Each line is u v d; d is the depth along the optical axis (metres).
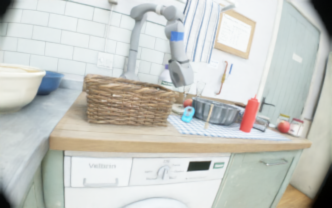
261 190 0.812
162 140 0.477
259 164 0.732
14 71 0.514
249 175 0.728
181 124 0.665
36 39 0.779
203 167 0.593
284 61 1.446
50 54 0.823
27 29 0.750
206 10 0.818
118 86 0.474
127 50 0.954
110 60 0.924
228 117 0.737
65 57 0.853
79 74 0.901
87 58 0.893
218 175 0.637
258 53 1.305
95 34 0.874
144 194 0.538
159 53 1.022
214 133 0.633
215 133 0.635
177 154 0.539
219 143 0.550
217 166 0.612
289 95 1.602
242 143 0.593
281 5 1.243
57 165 0.416
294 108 1.697
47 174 0.412
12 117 0.400
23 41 0.757
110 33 0.899
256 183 0.771
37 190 0.372
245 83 1.337
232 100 1.335
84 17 0.832
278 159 0.785
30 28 0.754
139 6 0.745
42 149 0.325
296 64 1.524
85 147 0.400
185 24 0.797
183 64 0.677
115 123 0.518
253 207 0.837
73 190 0.450
